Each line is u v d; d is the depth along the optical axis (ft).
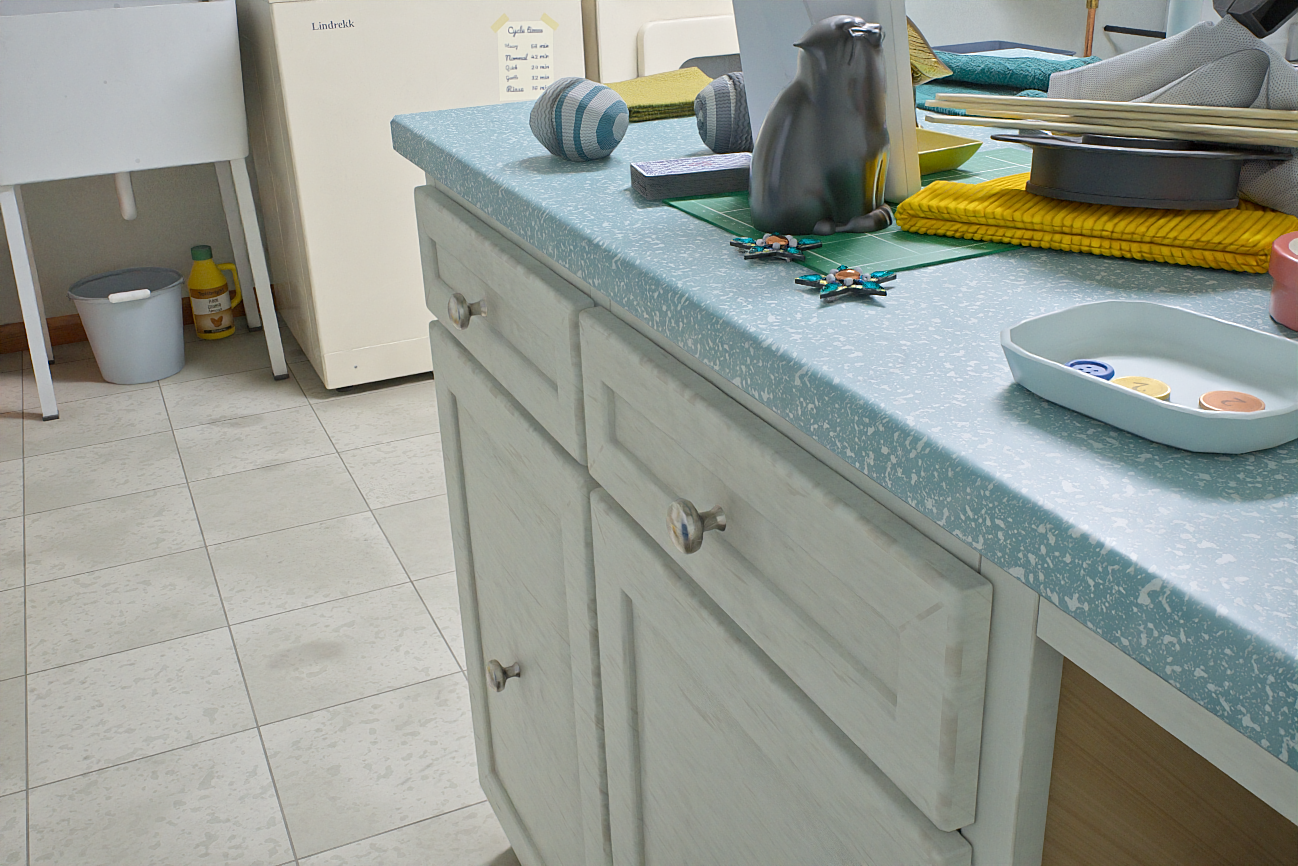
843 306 2.194
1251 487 1.524
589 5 9.734
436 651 6.646
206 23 9.111
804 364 1.966
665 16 9.844
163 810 5.580
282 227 10.304
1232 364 1.827
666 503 2.618
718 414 2.316
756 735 2.426
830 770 2.167
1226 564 1.363
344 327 9.731
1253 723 1.257
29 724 6.190
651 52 9.774
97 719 6.208
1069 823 1.920
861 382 1.873
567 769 3.770
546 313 3.084
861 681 2.019
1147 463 1.594
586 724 3.469
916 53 3.313
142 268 10.732
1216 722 1.419
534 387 3.294
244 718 6.173
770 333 2.082
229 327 11.343
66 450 9.194
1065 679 1.799
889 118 2.675
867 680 2.011
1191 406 1.726
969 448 1.652
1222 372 1.827
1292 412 1.558
